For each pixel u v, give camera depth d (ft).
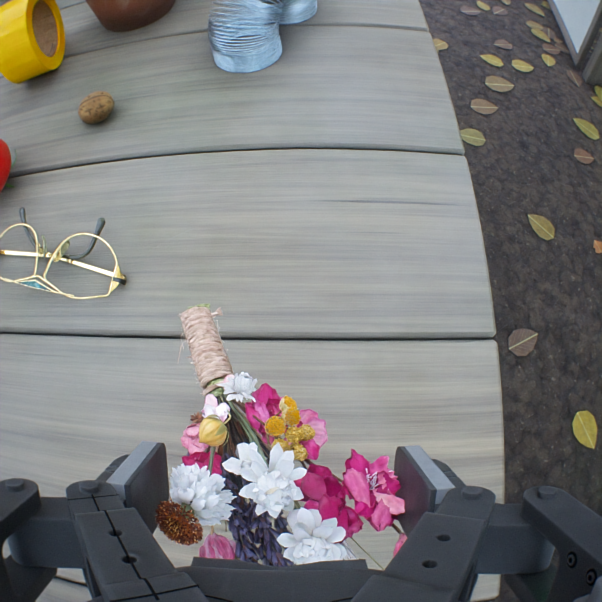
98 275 1.094
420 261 1.067
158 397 0.983
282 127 1.223
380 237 1.092
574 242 3.664
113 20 1.384
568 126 4.161
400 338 1.023
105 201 1.171
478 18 4.865
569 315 3.433
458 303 1.028
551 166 3.962
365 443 0.933
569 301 3.475
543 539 0.273
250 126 1.230
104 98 1.204
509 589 2.715
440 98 1.250
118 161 1.219
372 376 0.980
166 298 1.063
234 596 0.199
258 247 1.096
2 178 1.123
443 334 1.009
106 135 1.258
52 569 0.280
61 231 1.148
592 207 3.791
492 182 3.899
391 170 1.159
